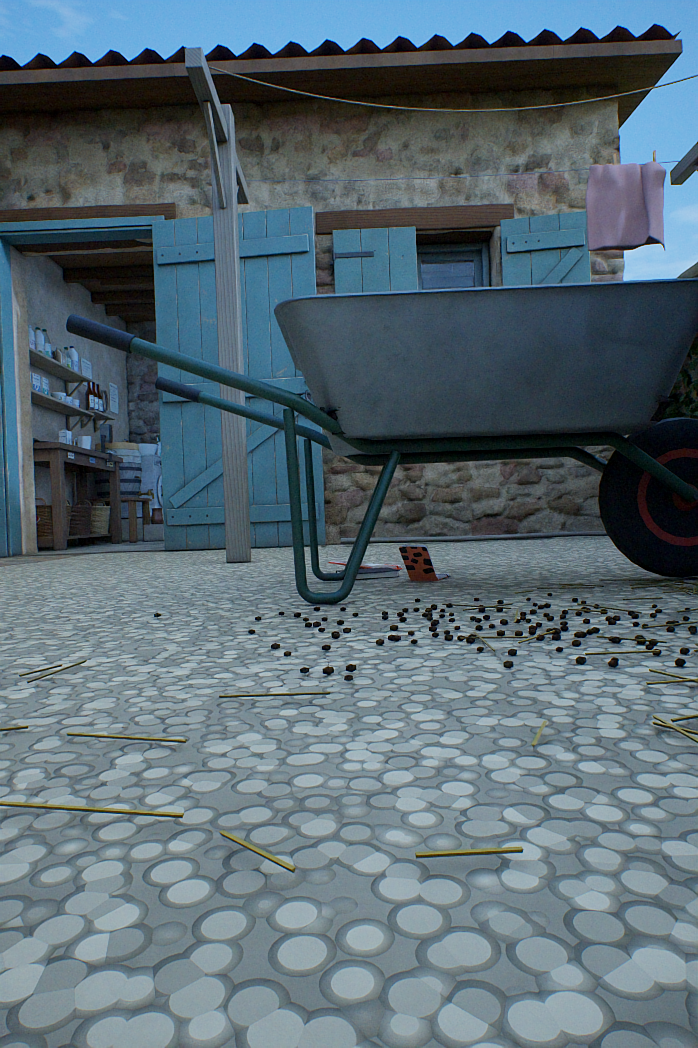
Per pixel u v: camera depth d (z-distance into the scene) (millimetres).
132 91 3849
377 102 4017
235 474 2620
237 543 2621
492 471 4017
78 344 6304
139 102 3970
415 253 3970
